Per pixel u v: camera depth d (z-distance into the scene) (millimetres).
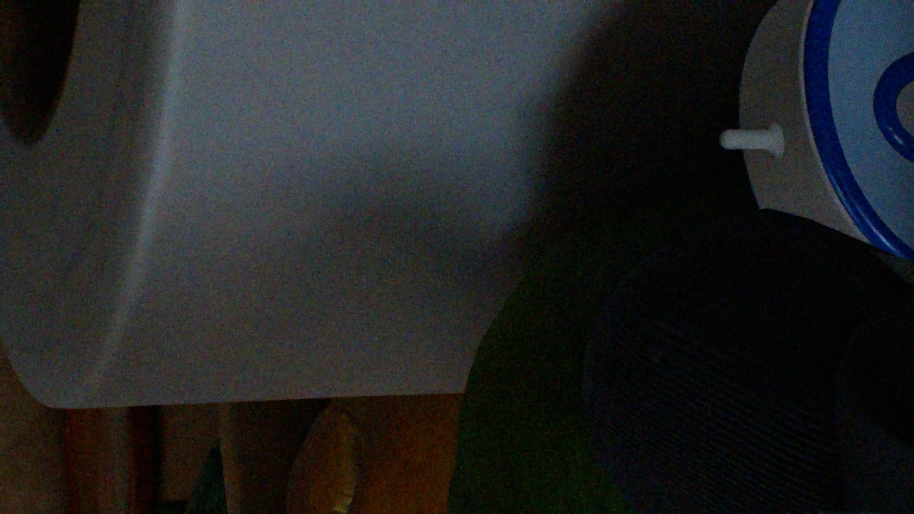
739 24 227
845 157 166
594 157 229
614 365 131
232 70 207
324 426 365
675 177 223
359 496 336
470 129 221
